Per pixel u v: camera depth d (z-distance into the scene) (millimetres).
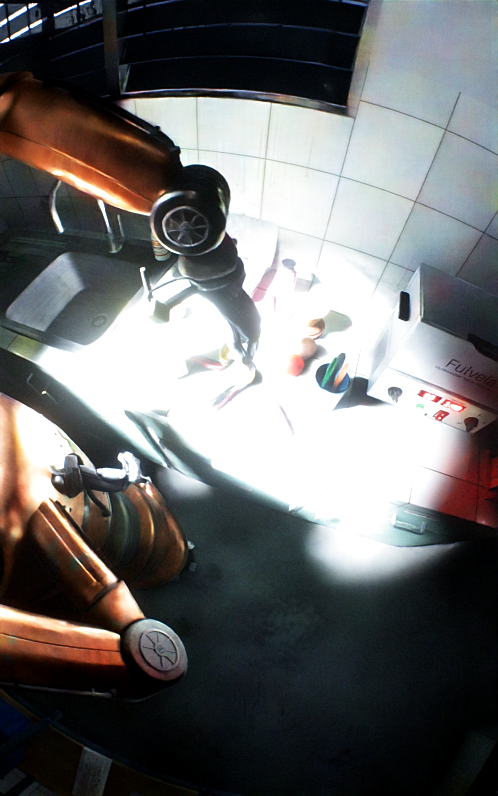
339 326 852
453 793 487
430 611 1192
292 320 810
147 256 936
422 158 510
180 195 201
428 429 719
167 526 1055
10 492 292
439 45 267
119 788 512
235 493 1265
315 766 780
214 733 858
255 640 1103
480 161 454
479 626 1143
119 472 463
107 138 156
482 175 478
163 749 777
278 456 653
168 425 713
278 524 1364
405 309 566
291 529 1358
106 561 358
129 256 932
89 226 992
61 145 148
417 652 1091
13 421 346
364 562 1304
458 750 749
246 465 805
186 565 1112
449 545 1358
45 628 205
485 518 616
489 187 493
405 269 783
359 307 901
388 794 636
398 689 997
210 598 1176
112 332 767
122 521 759
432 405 668
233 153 643
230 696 963
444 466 674
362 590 1239
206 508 1368
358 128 504
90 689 193
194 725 870
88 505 455
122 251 945
